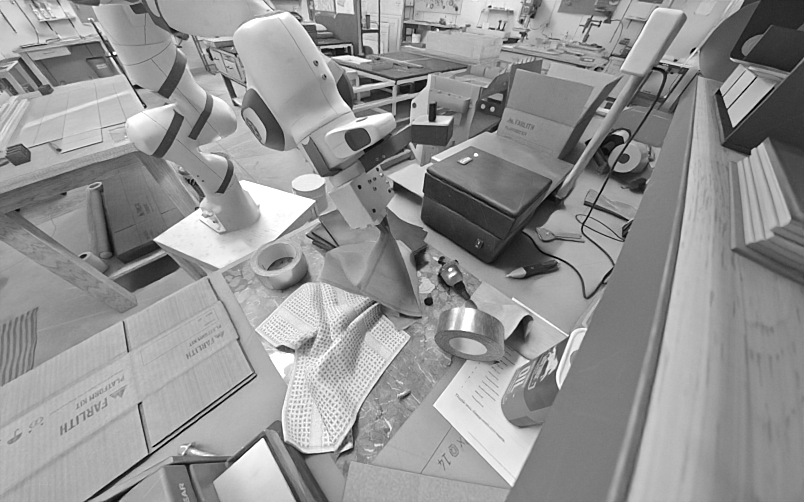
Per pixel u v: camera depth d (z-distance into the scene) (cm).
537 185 49.9
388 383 37.9
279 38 23.2
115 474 28.0
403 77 204.0
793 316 6.9
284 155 271.5
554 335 42.2
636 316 7.5
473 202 48.6
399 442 32.9
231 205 75.3
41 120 114.3
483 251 53.7
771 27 24.4
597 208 72.6
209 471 22.8
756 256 8.4
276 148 34.9
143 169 192.1
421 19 757.5
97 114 119.2
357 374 38.4
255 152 274.5
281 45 23.4
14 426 30.0
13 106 125.8
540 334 42.7
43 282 145.5
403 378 38.5
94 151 91.3
